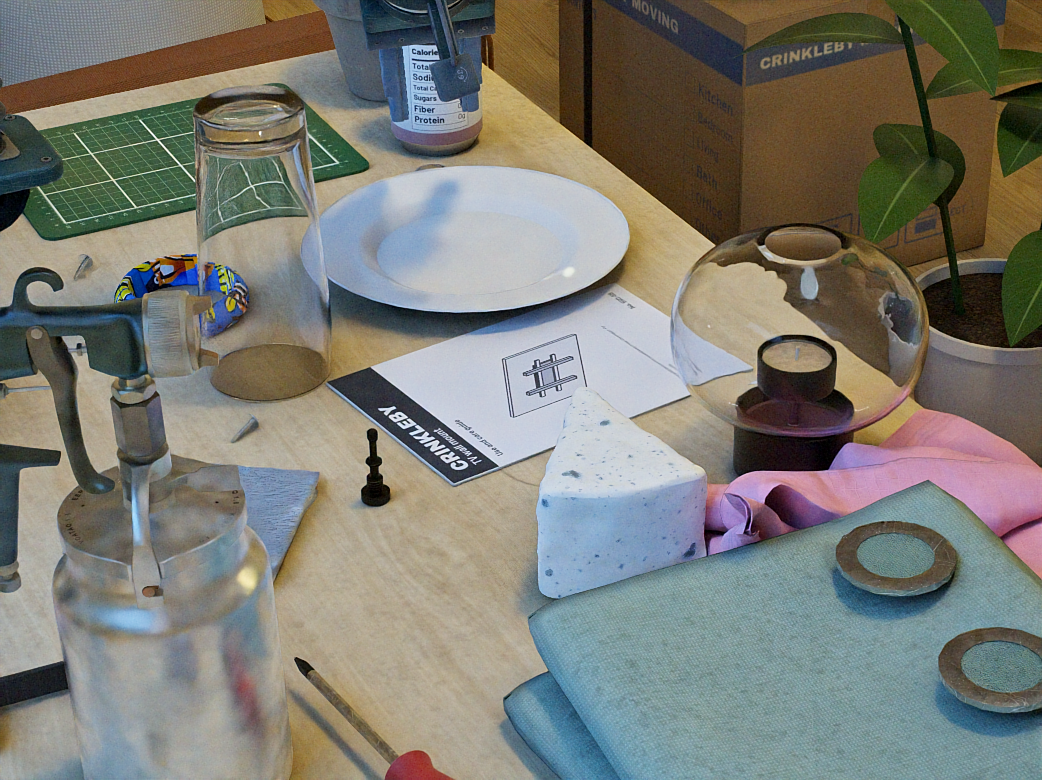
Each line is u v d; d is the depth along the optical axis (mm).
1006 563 1142
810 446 1292
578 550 1211
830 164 3007
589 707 1083
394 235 1584
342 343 1469
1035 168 3413
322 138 1726
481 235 1582
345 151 1706
